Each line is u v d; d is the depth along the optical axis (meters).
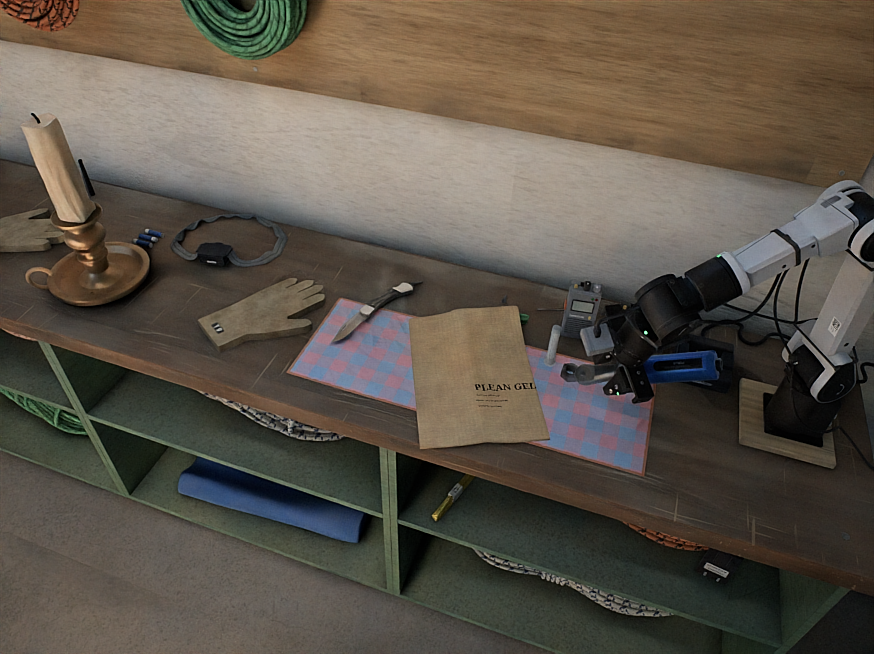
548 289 1.326
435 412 1.074
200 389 1.148
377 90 1.185
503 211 1.284
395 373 1.141
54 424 1.784
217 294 1.287
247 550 1.676
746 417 1.072
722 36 0.942
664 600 1.165
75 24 1.313
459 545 1.589
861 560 0.904
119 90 1.411
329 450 1.387
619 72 1.024
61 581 1.599
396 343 1.196
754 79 0.964
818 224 0.772
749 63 0.953
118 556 1.652
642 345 0.868
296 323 1.207
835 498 0.978
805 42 0.911
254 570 1.637
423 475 1.348
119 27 1.282
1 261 1.346
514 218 1.286
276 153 1.379
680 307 0.797
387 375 1.137
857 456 1.037
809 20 0.893
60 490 1.788
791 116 0.980
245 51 1.136
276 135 1.349
